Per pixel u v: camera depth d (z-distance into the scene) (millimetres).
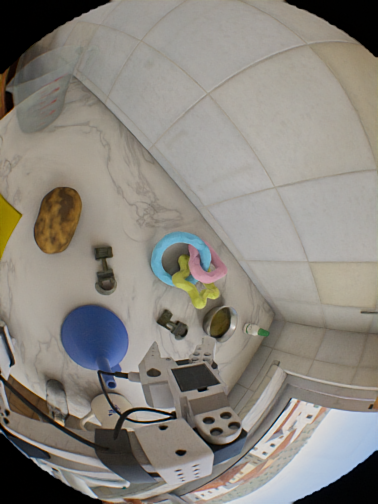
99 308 244
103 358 179
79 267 236
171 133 244
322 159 152
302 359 407
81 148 226
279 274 372
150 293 304
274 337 528
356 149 111
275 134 166
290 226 261
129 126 268
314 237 244
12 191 156
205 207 349
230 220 336
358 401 215
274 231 290
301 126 138
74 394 198
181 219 341
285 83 105
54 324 203
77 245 235
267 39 61
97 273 247
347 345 332
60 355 201
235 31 65
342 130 108
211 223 376
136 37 90
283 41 54
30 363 159
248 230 328
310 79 83
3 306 145
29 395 525
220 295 395
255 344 477
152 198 307
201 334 365
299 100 113
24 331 166
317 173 170
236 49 90
